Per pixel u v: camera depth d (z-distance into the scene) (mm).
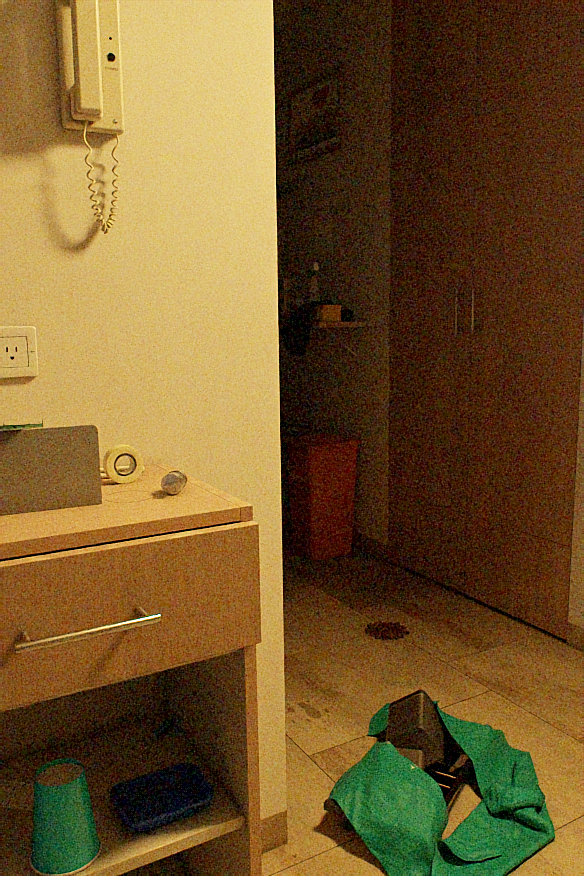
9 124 1019
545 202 2224
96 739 1181
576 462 2215
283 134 3539
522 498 2420
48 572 785
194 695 1128
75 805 892
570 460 2235
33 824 901
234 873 1052
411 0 2657
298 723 1878
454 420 2673
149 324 1161
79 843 896
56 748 1157
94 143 1081
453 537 2738
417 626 2462
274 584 1347
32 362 1072
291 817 1520
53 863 885
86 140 1074
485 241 2456
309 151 3335
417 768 1510
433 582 2871
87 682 824
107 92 1059
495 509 2534
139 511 898
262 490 1307
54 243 1072
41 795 884
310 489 3074
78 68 1002
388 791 1445
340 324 3018
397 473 3003
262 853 1416
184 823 980
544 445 2318
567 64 2107
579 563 2240
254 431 1283
